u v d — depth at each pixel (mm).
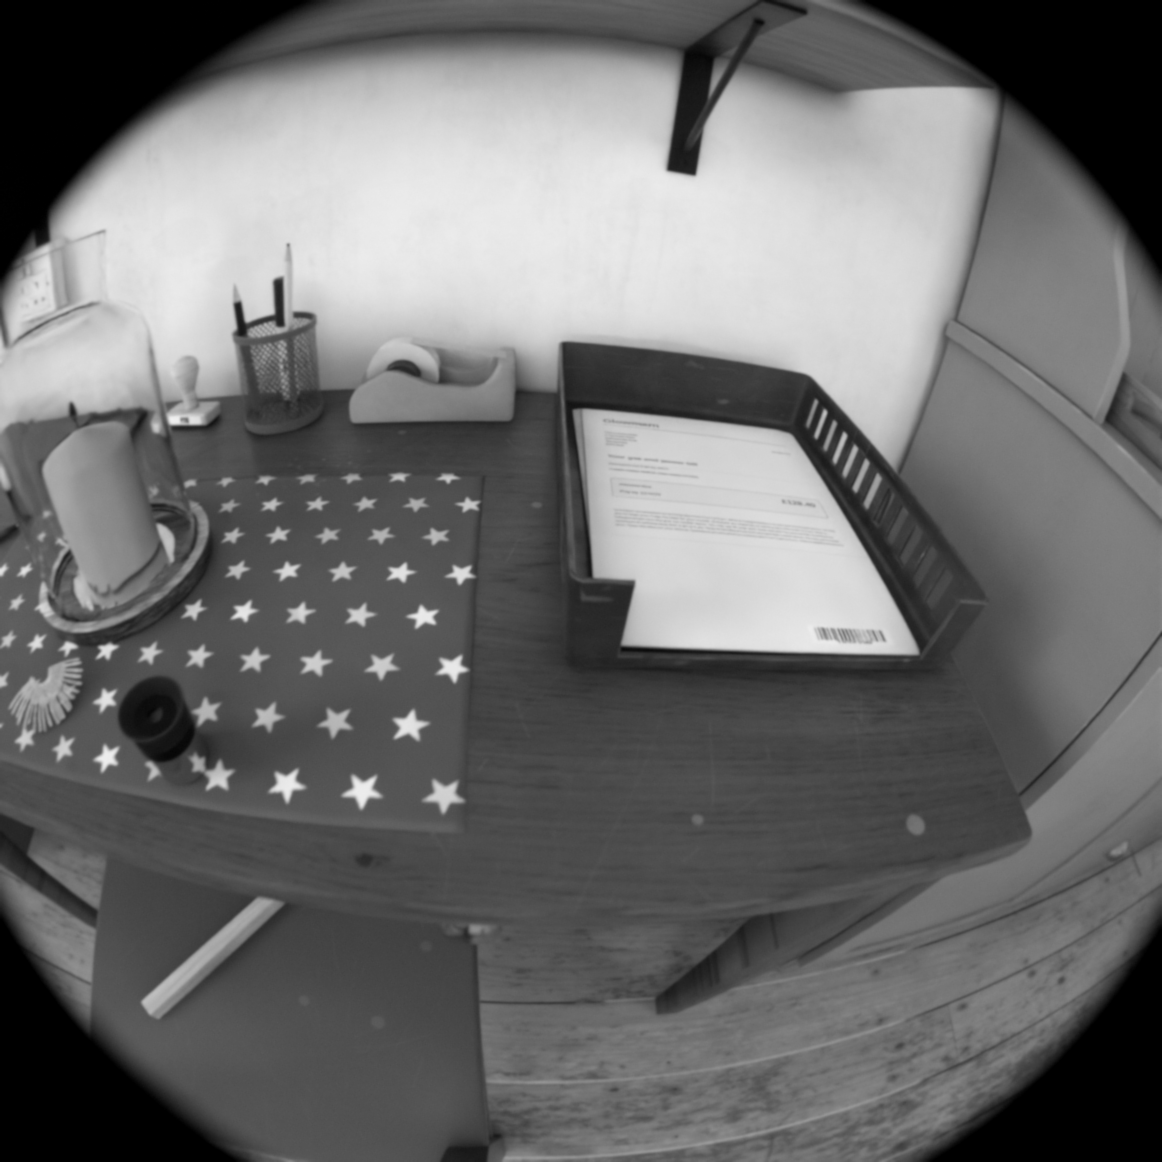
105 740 235
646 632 332
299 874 212
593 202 465
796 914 401
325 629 317
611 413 538
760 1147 581
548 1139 595
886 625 359
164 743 207
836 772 282
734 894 230
